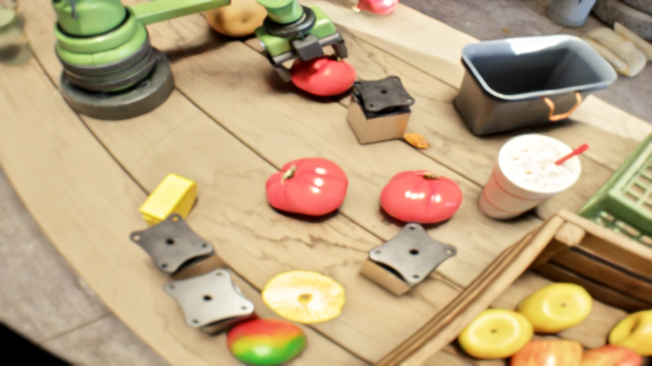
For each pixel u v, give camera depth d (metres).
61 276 0.961
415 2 2.370
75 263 0.427
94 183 0.540
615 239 0.366
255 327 0.351
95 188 0.534
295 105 0.713
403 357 0.286
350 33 0.889
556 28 2.281
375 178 0.606
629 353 0.302
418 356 0.263
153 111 0.670
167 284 0.350
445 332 0.285
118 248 0.461
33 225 1.091
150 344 0.350
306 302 0.429
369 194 0.582
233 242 0.497
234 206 0.545
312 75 0.687
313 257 0.491
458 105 0.721
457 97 0.719
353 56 0.827
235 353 0.314
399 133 0.657
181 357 0.342
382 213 0.557
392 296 0.449
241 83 0.744
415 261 0.403
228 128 0.661
